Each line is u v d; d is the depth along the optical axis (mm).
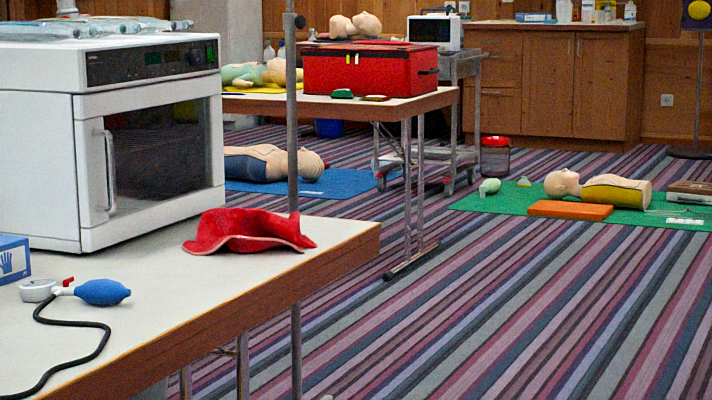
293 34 2577
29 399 1297
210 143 2270
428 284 4428
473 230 5364
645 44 7962
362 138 8456
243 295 1731
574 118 7676
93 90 1899
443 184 6558
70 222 1934
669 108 7976
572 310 4070
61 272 1858
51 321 1571
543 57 7694
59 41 2008
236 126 8987
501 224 5489
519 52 7754
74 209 1924
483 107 7951
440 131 8426
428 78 4638
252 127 9126
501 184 6513
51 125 1910
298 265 1897
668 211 5726
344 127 9084
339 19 8264
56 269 1877
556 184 5947
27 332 1543
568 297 4235
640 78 7910
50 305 1670
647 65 7984
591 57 7551
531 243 5095
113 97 1952
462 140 8314
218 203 2307
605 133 7604
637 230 5339
